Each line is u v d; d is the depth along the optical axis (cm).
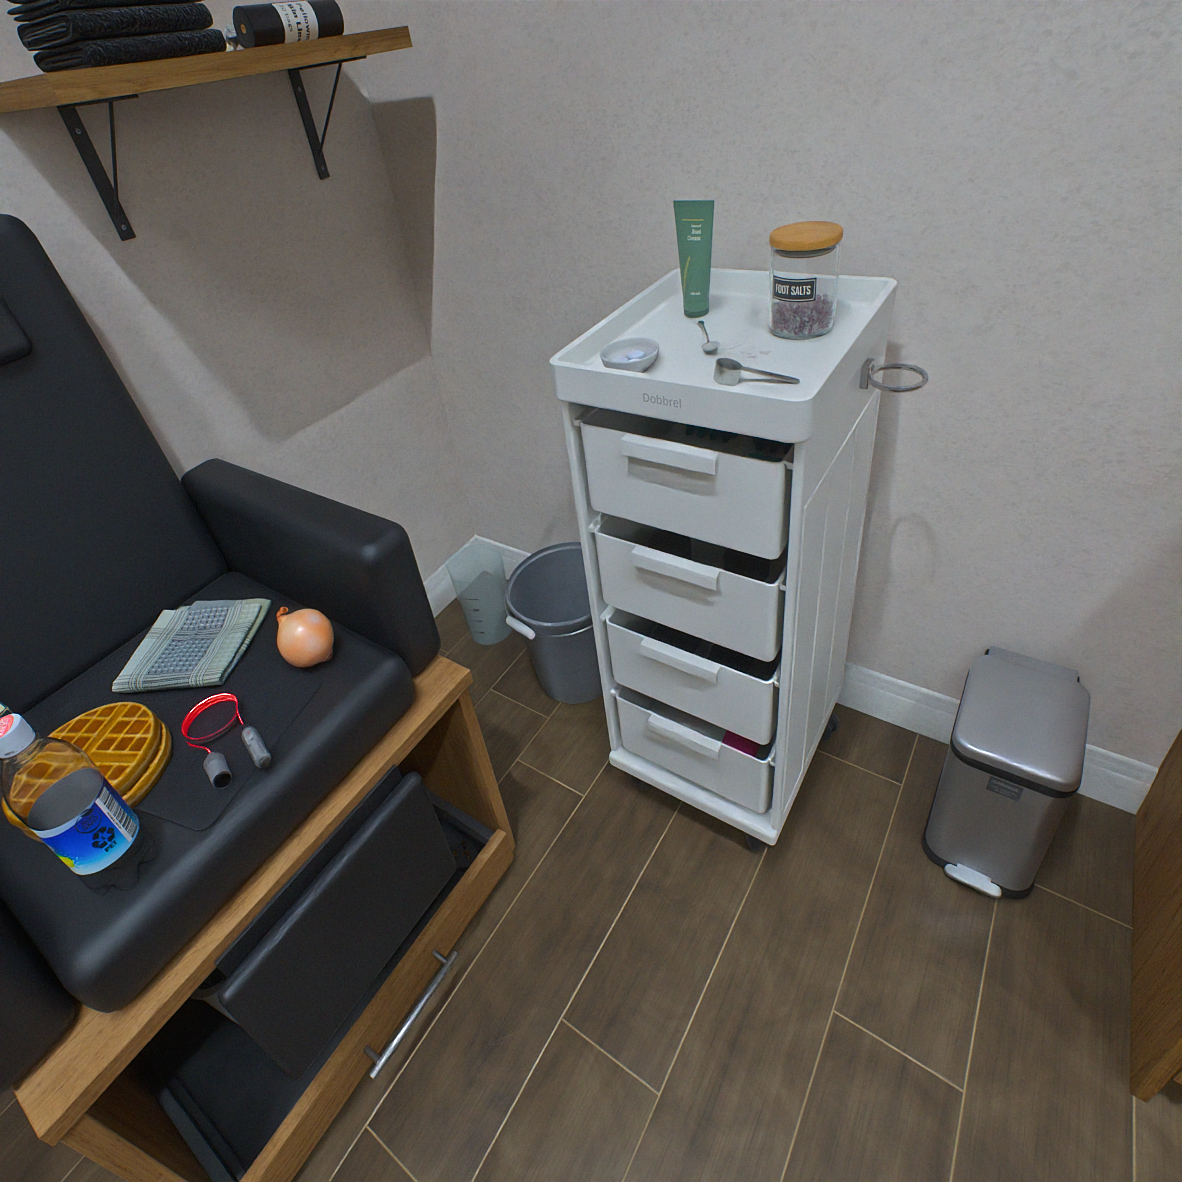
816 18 91.8
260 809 82.6
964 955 110.6
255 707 93.2
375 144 146.1
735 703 106.8
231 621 106.3
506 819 131.1
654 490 93.5
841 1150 94.6
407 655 103.8
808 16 92.2
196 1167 95.2
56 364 99.2
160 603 114.1
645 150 114.4
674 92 106.9
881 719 147.3
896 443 115.6
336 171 140.0
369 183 147.0
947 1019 104.4
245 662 100.7
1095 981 105.7
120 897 74.3
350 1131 104.1
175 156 115.2
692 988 112.5
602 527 107.2
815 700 119.5
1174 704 111.6
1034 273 92.5
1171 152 79.7
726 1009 109.5
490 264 146.6
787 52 95.6
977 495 112.2
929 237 97.3
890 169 95.8
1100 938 110.0
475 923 125.9
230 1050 109.8
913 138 92.4
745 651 99.5
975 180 91.0
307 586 109.6
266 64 102.0
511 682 171.3
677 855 130.5
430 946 114.9
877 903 118.6
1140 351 90.4
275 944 82.2
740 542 89.5
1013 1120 94.7
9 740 63.1
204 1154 99.4
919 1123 95.7
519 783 148.1
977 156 89.6
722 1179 94.0
